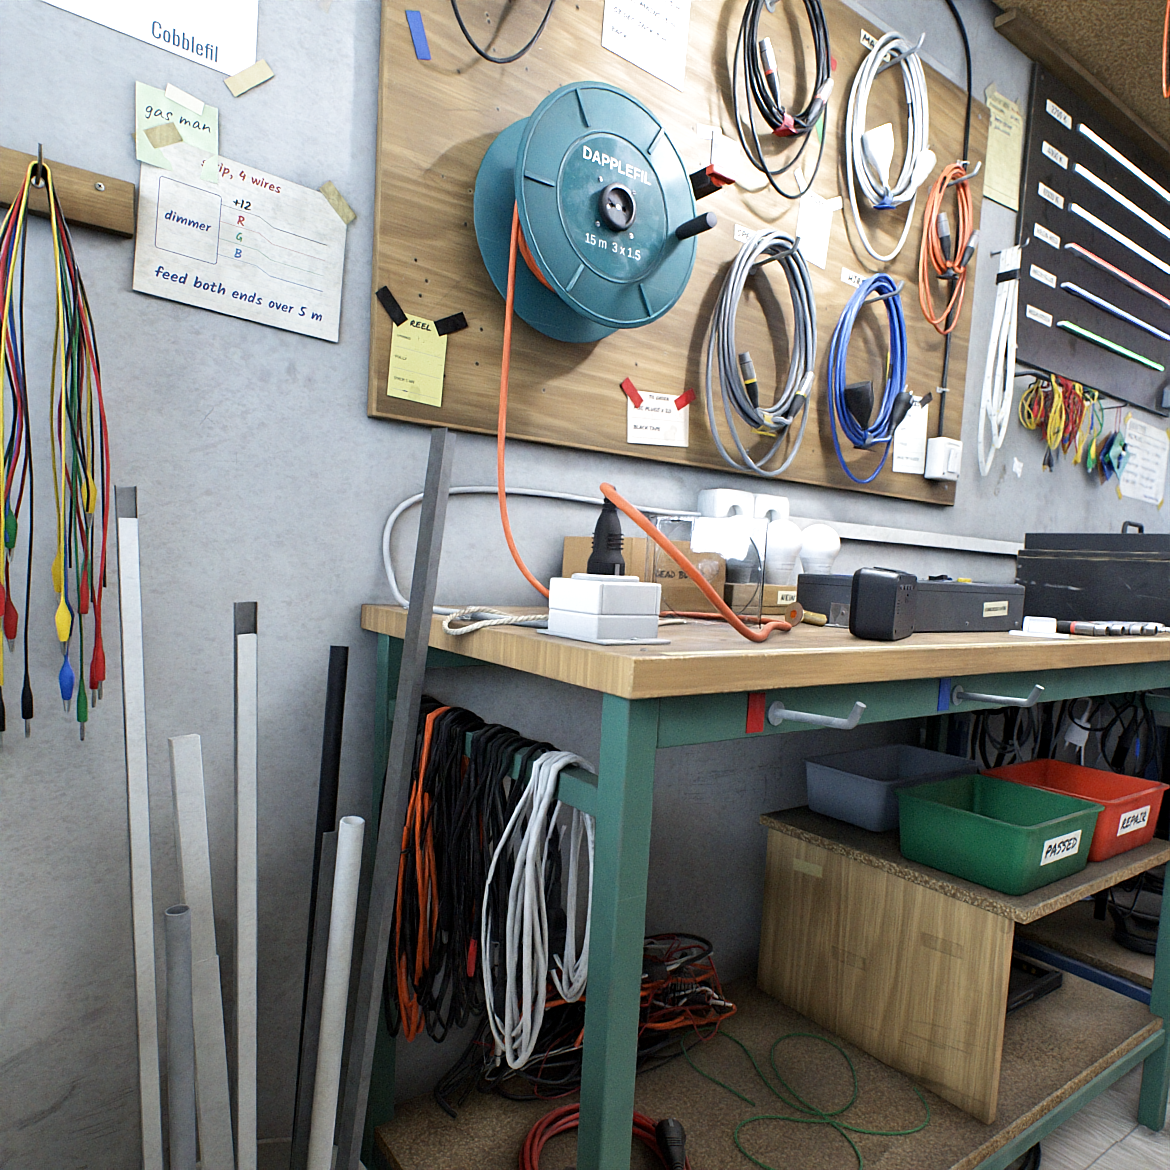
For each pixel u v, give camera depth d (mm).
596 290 963
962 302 1650
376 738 984
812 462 1427
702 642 718
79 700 780
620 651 608
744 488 1360
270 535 920
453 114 979
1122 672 1113
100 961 860
